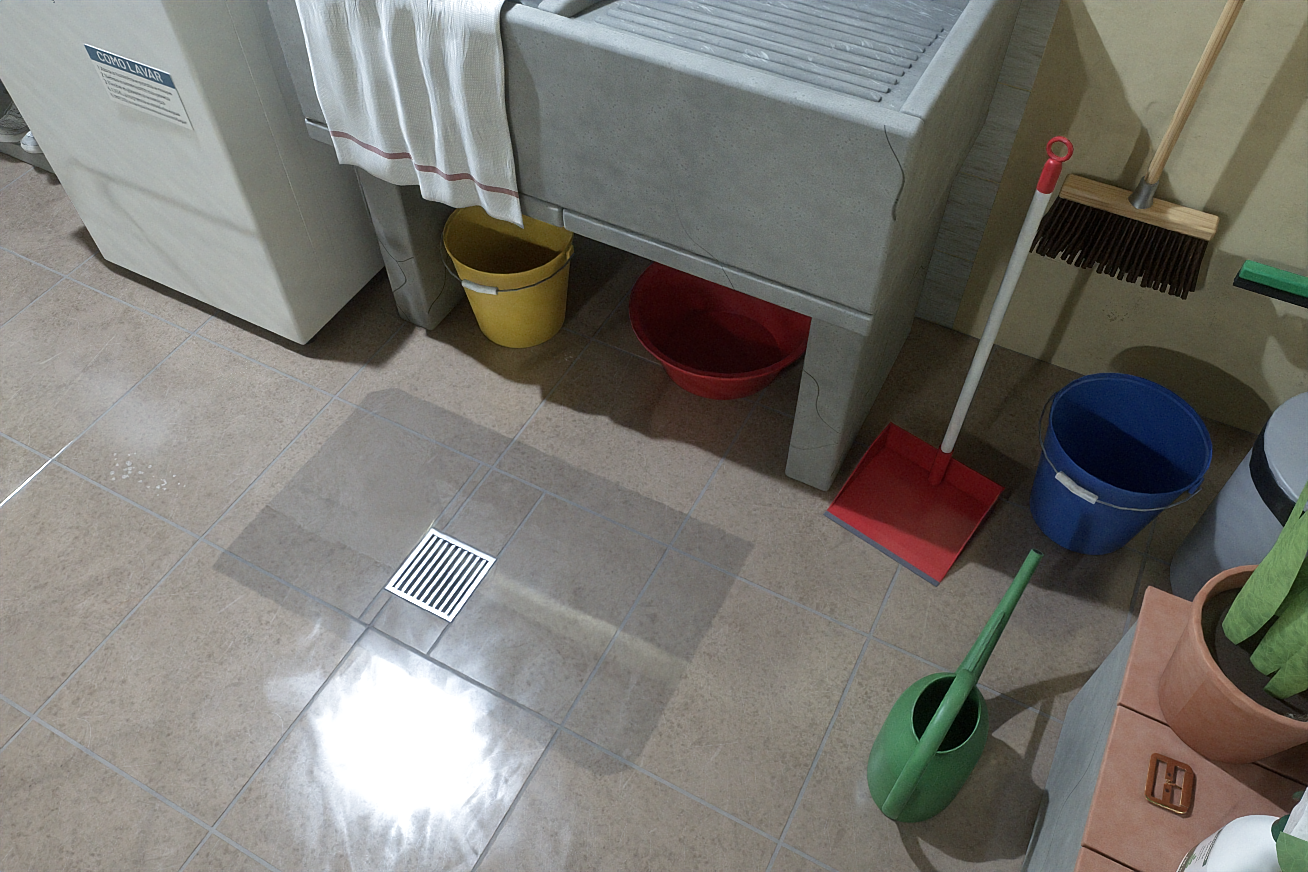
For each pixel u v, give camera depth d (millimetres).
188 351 2205
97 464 2015
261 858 1549
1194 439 1761
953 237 2059
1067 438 1921
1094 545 1840
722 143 1378
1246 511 1588
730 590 1834
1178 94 1649
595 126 1467
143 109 1787
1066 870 1267
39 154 2548
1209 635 1179
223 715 1690
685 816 1585
